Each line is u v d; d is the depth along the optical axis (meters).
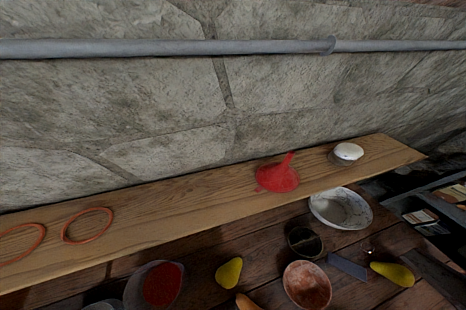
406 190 1.532
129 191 0.342
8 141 0.200
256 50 0.184
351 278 0.491
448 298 0.340
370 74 0.307
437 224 1.154
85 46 0.136
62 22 0.133
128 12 0.140
